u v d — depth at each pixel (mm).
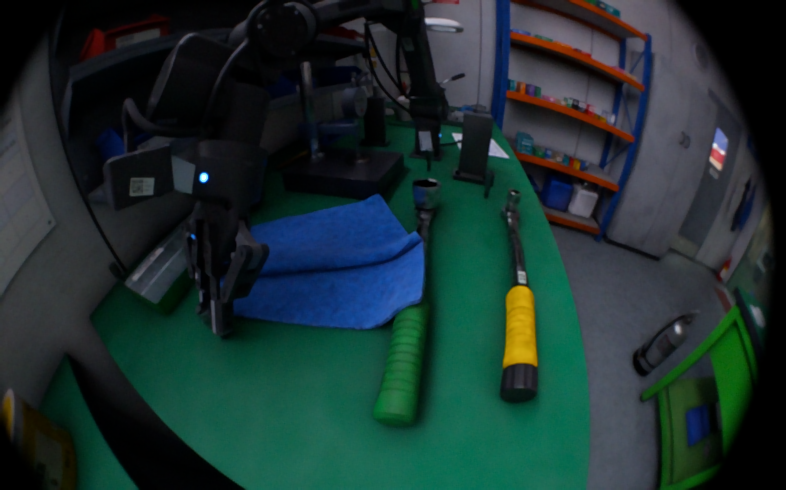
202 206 191
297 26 149
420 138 553
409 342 195
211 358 216
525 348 179
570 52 841
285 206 430
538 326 230
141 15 134
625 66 819
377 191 406
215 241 182
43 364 117
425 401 188
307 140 458
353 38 619
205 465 439
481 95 1646
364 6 201
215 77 123
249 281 191
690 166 701
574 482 104
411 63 395
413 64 395
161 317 251
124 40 98
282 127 702
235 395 189
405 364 181
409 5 227
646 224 1266
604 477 458
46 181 121
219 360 215
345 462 152
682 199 906
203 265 202
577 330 217
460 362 212
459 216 385
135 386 175
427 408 183
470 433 162
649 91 684
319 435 168
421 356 193
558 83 1286
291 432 169
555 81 1288
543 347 211
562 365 192
